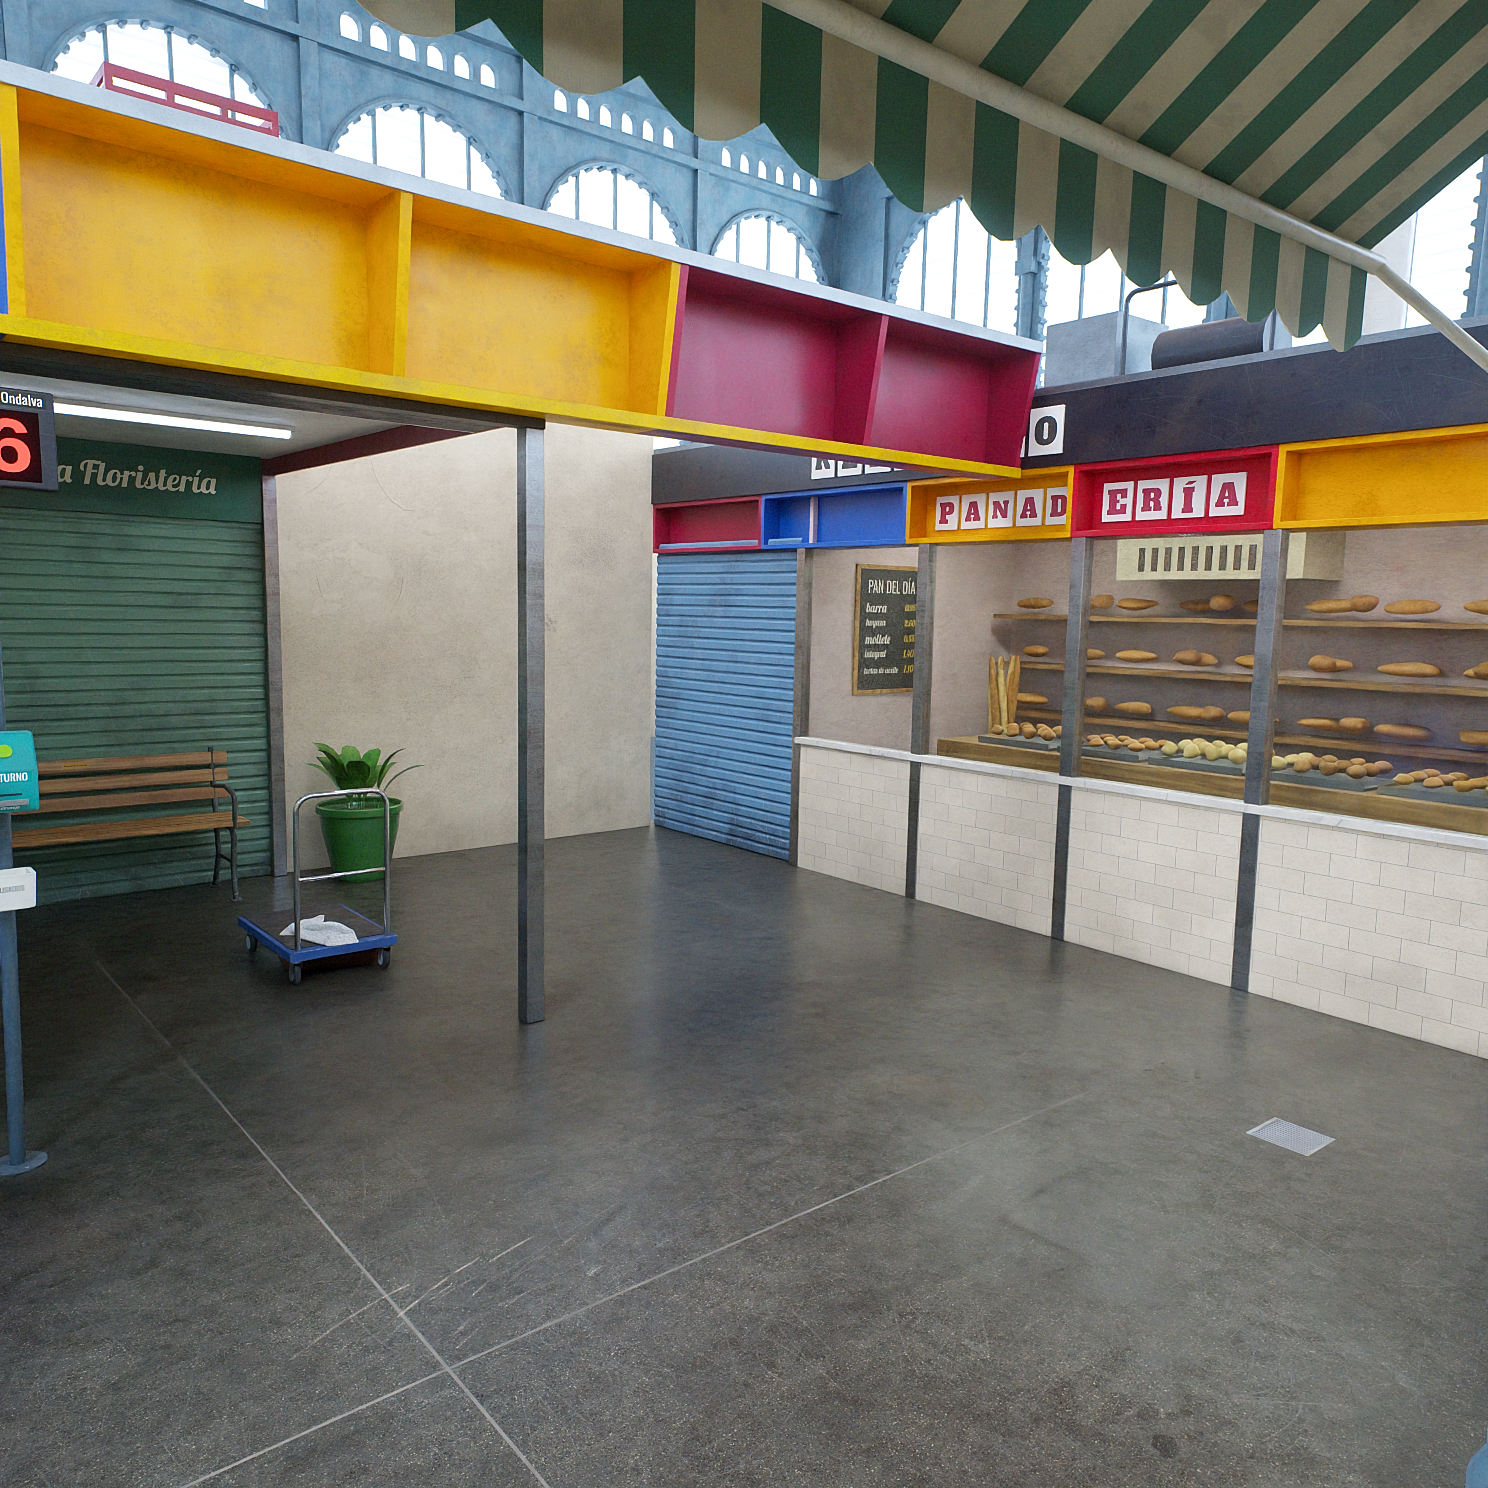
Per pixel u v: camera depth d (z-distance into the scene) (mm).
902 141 1267
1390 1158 3725
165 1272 2963
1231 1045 4646
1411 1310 2922
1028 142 1398
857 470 6947
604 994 5070
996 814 6348
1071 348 6439
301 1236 3130
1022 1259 3085
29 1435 2404
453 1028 4639
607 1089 4087
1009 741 6756
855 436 5360
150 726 6598
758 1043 4541
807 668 7512
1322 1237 3243
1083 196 1476
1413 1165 3683
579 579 8302
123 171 3534
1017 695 8239
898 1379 2601
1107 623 8230
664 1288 2918
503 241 4308
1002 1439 2427
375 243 3947
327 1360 2632
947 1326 2793
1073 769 5953
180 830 6286
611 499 8403
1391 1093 4229
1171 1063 4444
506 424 4352
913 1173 3532
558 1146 3657
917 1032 4697
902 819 6889
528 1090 4067
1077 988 5293
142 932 5884
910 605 8095
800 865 7618
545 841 8268
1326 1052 4602
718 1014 4852
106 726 6459
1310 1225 3303
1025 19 1293
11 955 3421
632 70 1048
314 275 3908
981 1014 4923
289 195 3834
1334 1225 3308
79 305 3495
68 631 6297
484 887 6913
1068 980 5404
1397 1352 2756
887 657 8003
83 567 6311
